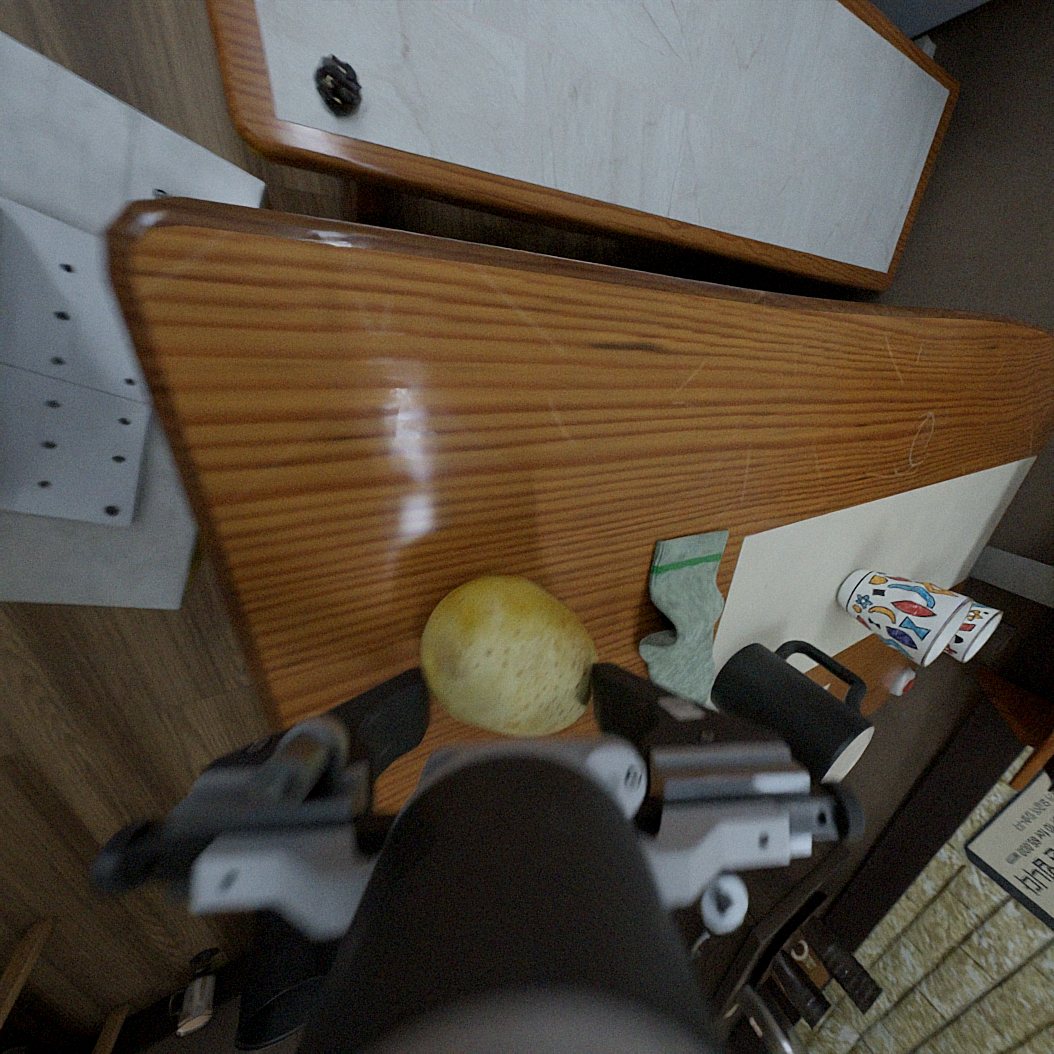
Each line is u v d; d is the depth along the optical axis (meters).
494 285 0.153
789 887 0.983
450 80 0.353
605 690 0.169
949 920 0.907
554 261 0.162
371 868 0.079
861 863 1.062
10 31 0.464
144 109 0.530
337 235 0.125
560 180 0.428
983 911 0.851
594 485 0.216
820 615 0.454
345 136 0.336
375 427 0.152
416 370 0.151
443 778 0.078
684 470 0.247
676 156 0.478
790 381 0.263
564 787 0.072
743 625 0.369
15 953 0.836
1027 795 0.759
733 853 0.093
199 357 0.121
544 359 0.174
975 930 0.872
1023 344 0.433
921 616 0.377
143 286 0.110
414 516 0.174
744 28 0.458
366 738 0.134
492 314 0.157
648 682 0.163
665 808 0.098
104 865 0.084
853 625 0.527
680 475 0.247
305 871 0.080
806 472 0.318
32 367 0.263
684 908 1.131
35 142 0.236
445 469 0.172
